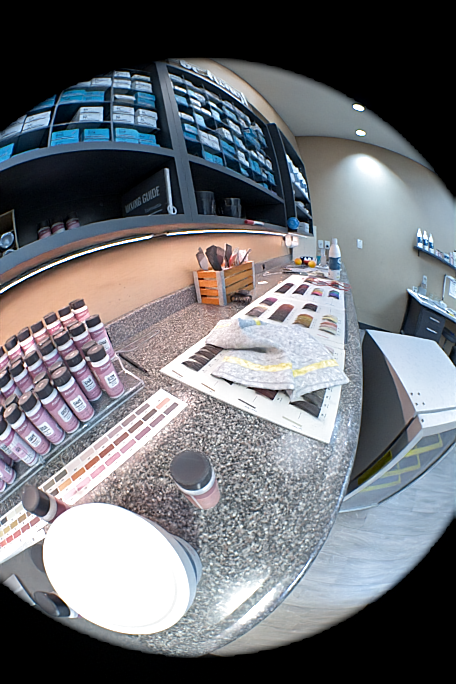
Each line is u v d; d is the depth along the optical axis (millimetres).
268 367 323
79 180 202
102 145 125
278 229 693
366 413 459
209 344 433
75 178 187
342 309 523
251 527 136
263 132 435
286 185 634
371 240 1349
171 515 158
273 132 416
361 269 1670
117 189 331
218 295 651
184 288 681
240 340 357
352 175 939
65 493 171
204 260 619
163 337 519
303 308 547
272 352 343
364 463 383
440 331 797
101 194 325
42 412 207
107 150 140
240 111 276
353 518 510
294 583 63
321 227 1736
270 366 322
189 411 290
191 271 707
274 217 784
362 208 1172
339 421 217
